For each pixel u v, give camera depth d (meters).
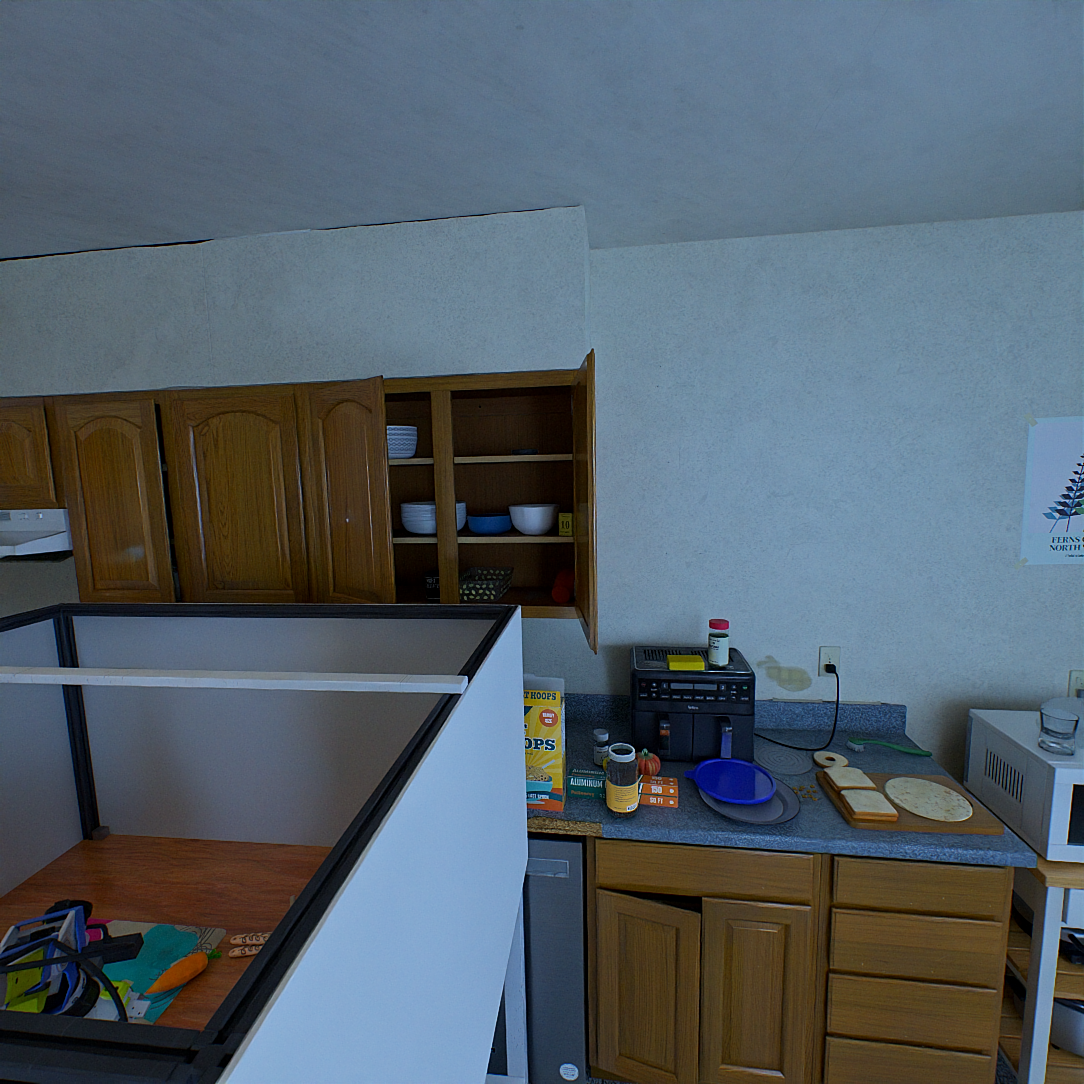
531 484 1.997
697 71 1.047
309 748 1.480
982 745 1.711
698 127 1.219
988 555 1.823
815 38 0.973
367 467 1.568
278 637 1.448
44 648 1.463
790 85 1.092
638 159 1.339
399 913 0.546
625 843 1.483
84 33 0.926
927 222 1.724
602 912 1.512
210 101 1.099
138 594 1.906
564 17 0.916
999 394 1.758
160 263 1.756
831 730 1.947
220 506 1.835
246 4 0.877
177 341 1.782
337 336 1.705
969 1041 1.417
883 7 0.911
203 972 1.134
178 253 1.743
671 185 1.464
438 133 1.219
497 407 1.963
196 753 1.522
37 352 1.858
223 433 1.800
